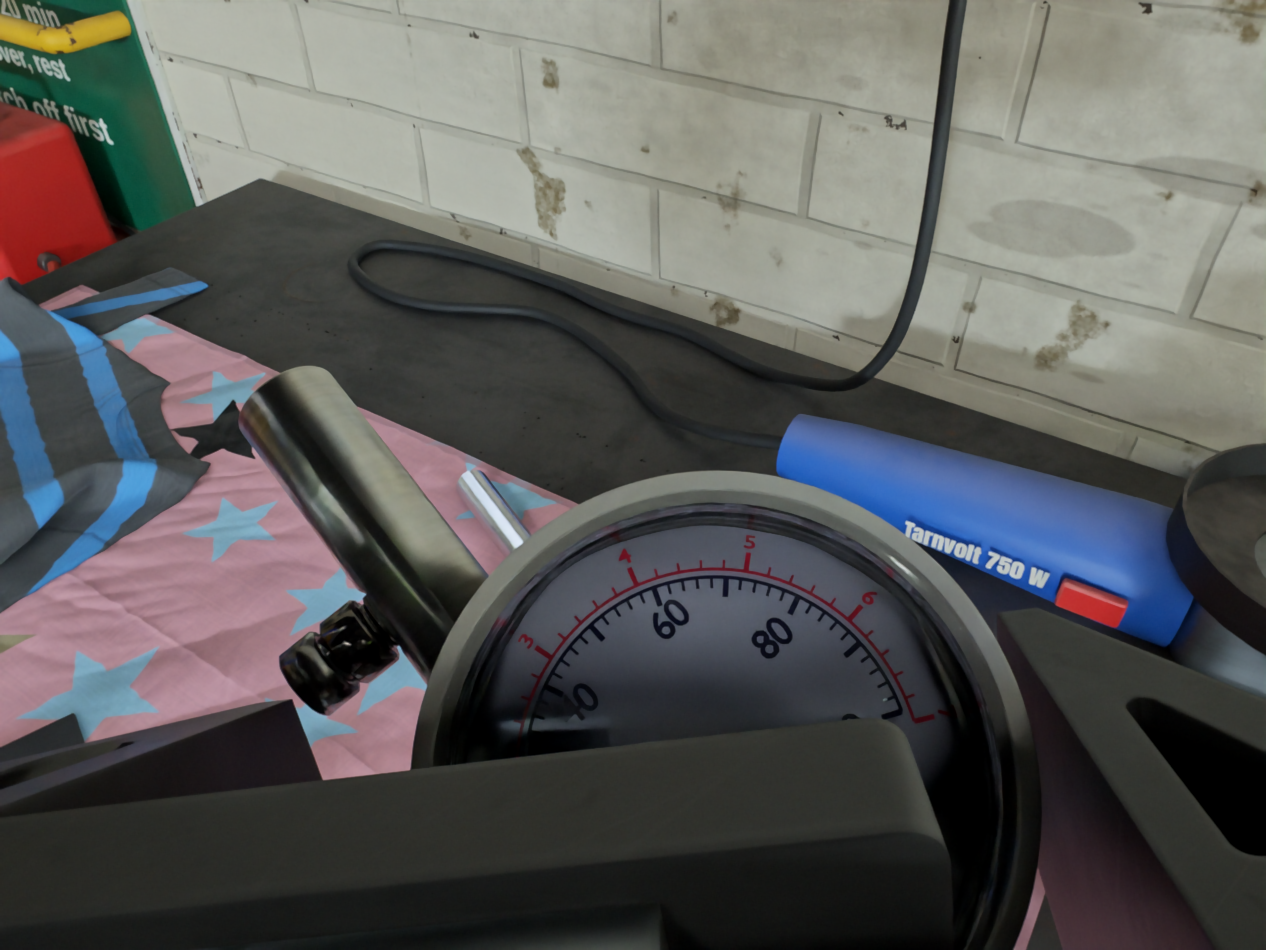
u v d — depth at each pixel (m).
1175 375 0.531
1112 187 0.493
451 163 0.746
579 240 0.718
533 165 0.701
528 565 0.090
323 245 0.744
